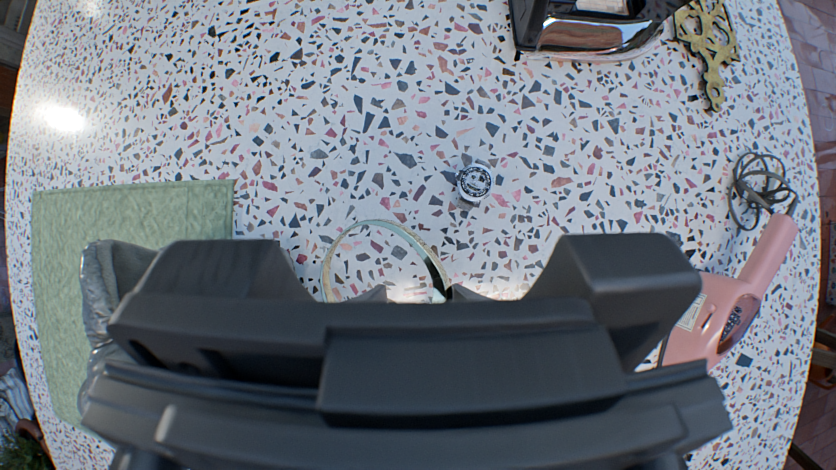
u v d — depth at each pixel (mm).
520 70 317
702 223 301
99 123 363
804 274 285
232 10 343
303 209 336
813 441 991
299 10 335
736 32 290
